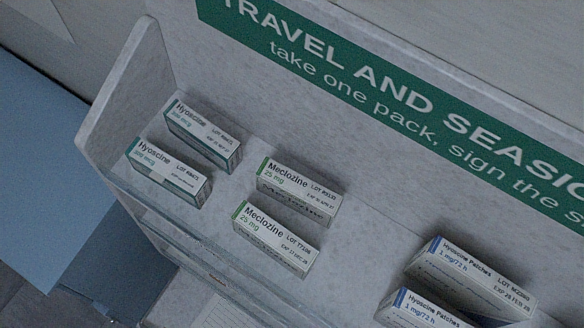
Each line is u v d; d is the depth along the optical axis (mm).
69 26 648
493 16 256
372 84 344
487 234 414
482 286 391
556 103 276
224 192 512
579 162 287
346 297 469
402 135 373
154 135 539
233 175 520
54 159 846
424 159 381
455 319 381
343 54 337
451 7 267
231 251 487
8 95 891
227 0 368
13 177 840
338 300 468
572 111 274
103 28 584
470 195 382
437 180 394
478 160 341
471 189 375
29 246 800
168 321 944
